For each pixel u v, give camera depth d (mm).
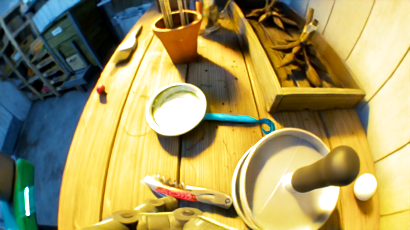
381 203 98
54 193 883
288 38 268
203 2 295
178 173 191
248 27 284
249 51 294
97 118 251
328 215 89
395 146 98
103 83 306
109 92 285
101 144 220
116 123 240
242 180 123
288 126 209
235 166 187
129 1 1096
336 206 131
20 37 884
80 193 173
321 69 234
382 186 110
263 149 148
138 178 187
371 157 150
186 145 209
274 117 220
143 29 437
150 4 1161
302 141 146
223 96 249
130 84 291
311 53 231
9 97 1105
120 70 322
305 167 98
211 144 207
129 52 336
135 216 60
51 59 1041
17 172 173
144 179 175
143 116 243
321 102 194
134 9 1183
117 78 307
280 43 294
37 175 972
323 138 190
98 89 263
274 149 146
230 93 252
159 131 198
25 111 1553
